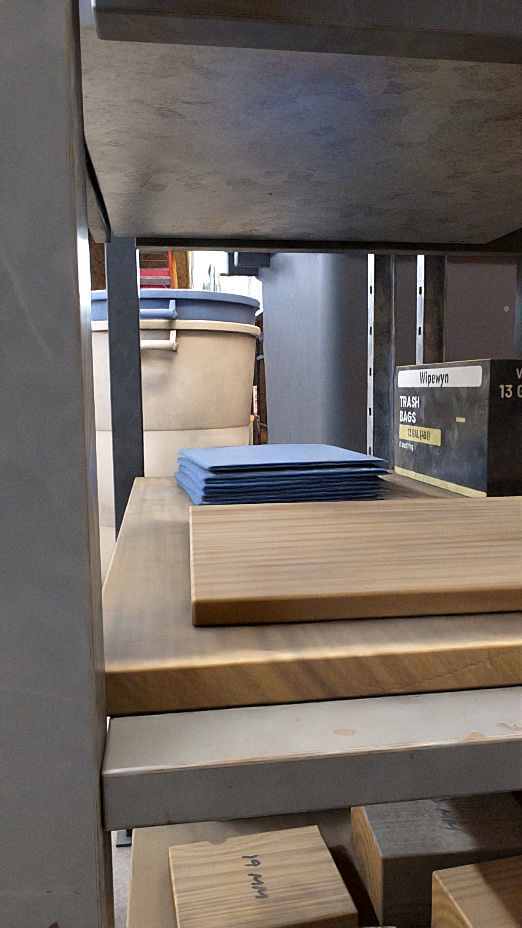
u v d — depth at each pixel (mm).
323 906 433
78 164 199
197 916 426
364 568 327
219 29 272
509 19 280
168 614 301
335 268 1038
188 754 220
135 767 213
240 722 241
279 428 1373
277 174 481
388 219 615
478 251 733
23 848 208
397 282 1056
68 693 204
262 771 218
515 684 266
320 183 504
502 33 280
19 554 198
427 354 873
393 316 848
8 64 183
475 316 1092
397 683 259
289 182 500
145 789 213
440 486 660
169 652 257
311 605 287
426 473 690
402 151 437
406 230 659
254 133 403
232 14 264
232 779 217
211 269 3710
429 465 682
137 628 284
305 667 253
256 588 296
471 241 713
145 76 328
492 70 326
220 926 418
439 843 444
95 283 6270
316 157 447
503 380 566
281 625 285
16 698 202
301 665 253
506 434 571
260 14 266
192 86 340
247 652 257
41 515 197
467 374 598
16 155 186
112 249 745
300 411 1213
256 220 613
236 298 1755
